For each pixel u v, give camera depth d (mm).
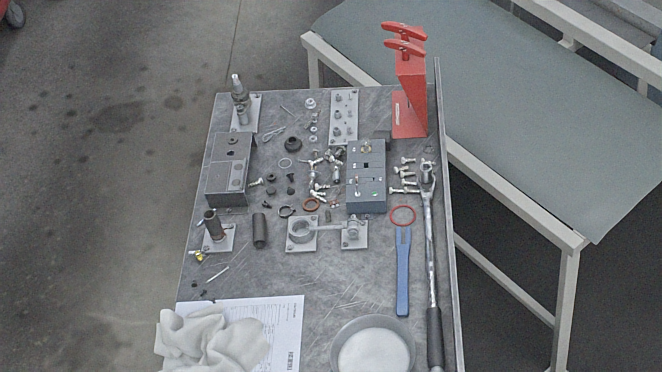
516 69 2172
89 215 2674
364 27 2319
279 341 1348
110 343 2351
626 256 2540
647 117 2051
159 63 3193
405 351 1330
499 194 1937
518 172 1946
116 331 2378
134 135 2924
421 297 1403
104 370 2293
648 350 2317
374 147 1592
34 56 3226
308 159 1628
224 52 3236
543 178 1926
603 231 1820
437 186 1576
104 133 2932
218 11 3418
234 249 1478
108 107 3024
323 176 1597
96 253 2569
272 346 1342
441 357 1295
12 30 3338
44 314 2420
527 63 2191
